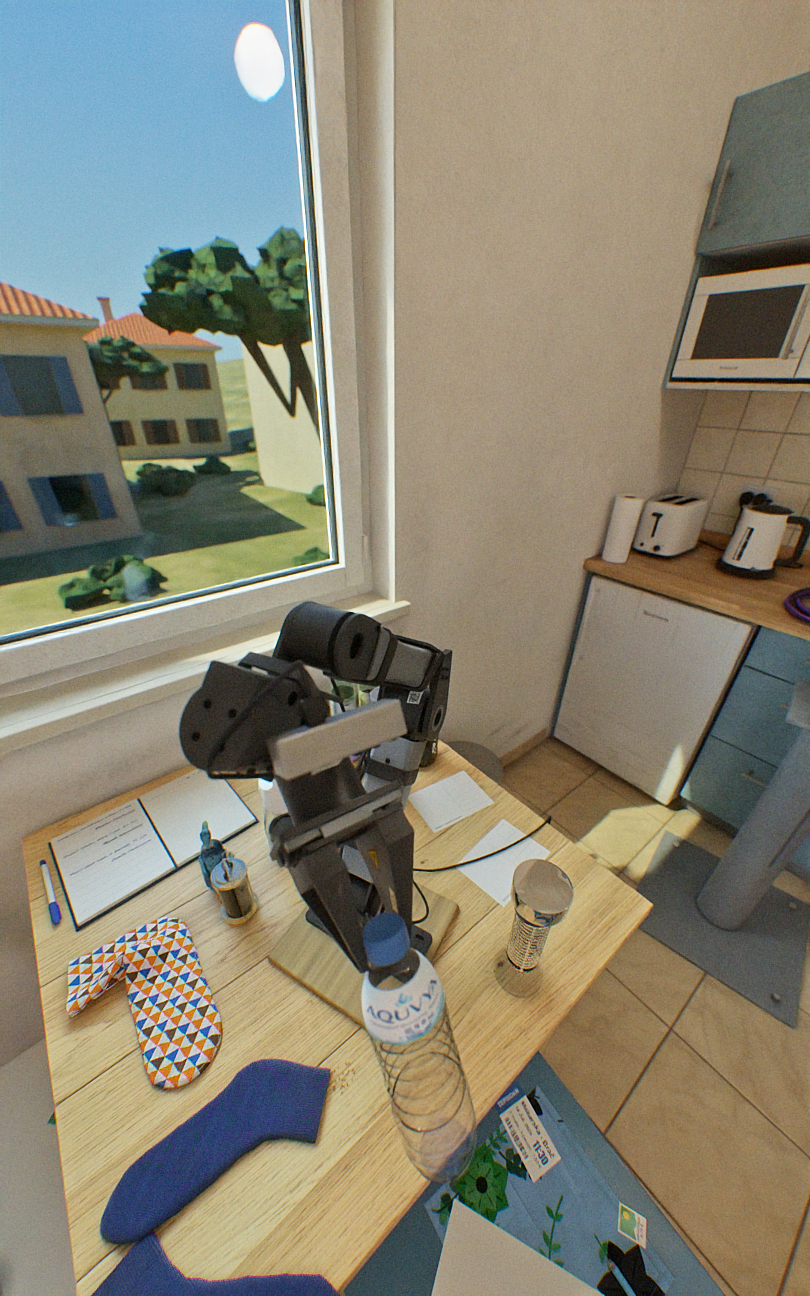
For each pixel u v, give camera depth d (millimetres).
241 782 970
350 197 845
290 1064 567
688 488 1932
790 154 1161
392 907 359
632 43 957
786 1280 895
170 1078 554
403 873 345
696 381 1660
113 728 891
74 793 898
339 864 317
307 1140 513
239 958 677
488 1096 549
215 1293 425
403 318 903
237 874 681
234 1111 530
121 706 854
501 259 981
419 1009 323
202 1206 474
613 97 983
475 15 760
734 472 1791
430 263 890
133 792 944
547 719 2158
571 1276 615
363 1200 479
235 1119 524
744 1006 1285
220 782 954
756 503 1734
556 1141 725
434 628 1364
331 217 821
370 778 613
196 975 650
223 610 1010
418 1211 663
